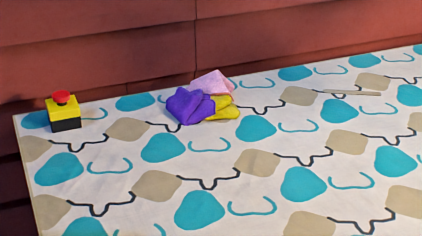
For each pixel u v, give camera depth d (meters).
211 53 1.658
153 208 1.154
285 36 1.727
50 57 1.491
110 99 1.505
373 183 1.234
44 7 1.420
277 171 1.262
